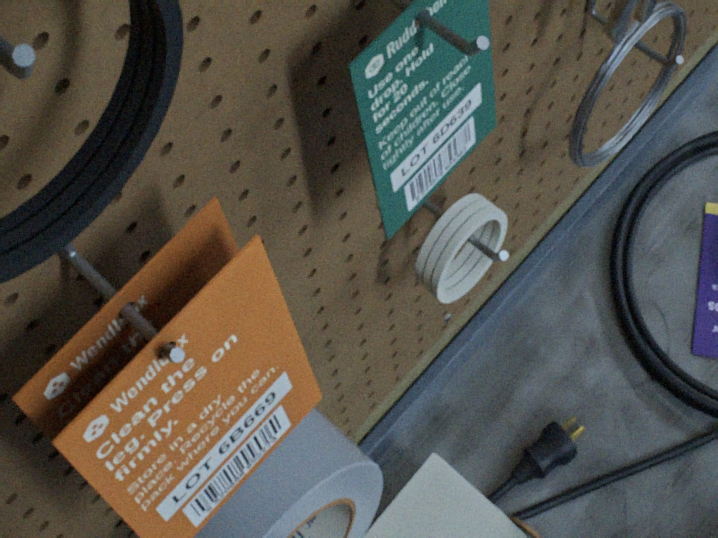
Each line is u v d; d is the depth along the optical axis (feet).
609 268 3.875
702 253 3.882
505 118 2.566
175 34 1.157
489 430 3.674
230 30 1.541
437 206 2.562
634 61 3.092
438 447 3.656
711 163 4.015
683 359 3.753
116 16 1.341
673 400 3.703
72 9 1.275
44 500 1.924
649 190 3.953
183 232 1.497
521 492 3.599
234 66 1.600
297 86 1.769
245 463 1.809
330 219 2.157
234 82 1.624
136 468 1.563
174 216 1.713
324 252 2.227
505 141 2.656
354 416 3.015
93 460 1.470
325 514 2.318
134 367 1.427
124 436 1.496
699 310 3.806
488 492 3.600
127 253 1.670
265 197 1.903
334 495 2.150
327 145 1.976
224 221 1.555
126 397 1.450
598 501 3.585
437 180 1.972
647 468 3.596
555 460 3.558
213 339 1.535
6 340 1.556
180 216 1.726
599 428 3.672
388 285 2.619
